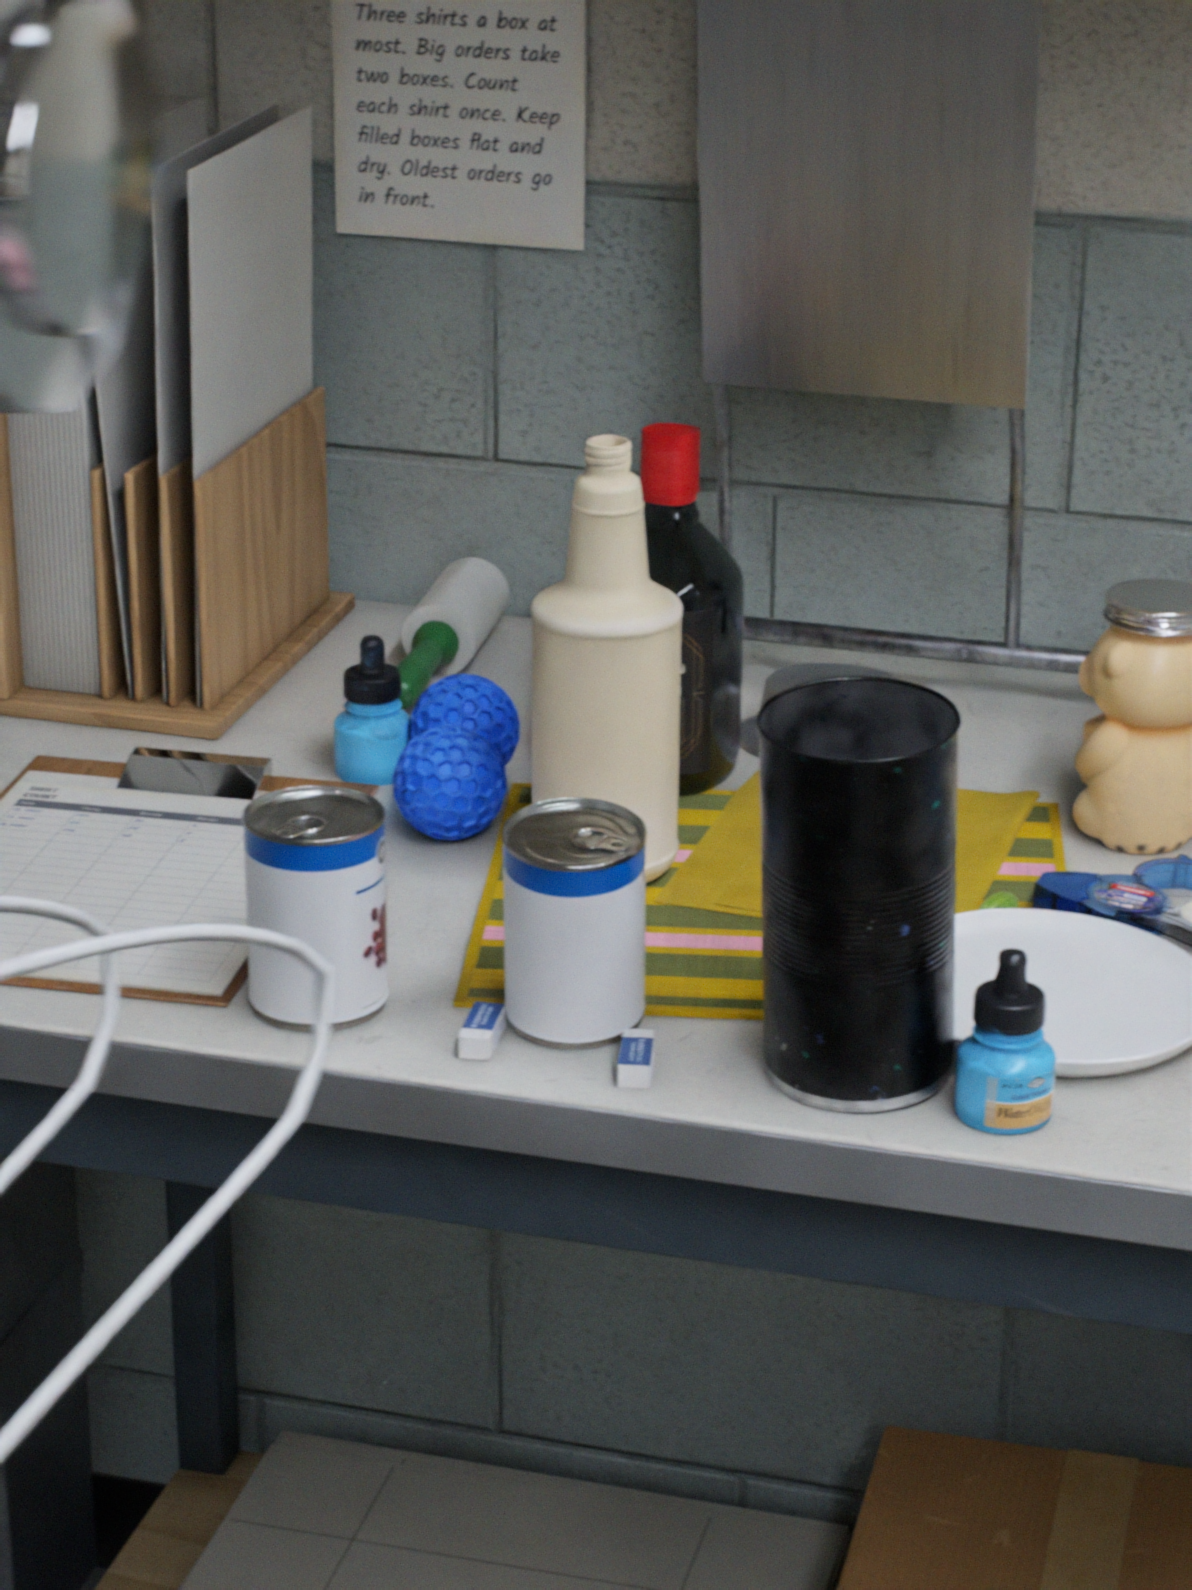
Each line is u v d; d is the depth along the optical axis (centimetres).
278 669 227.7
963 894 194.6
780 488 232.3
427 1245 264.0
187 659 221.1
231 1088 177.8
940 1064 172.5
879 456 229.4
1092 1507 222.0
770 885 169.2
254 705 224.0
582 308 231.4
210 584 217.1
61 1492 275.4
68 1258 271.3
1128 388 222.9
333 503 242.2
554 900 173.6
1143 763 199.2
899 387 213.9
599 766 191.5
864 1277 174.7
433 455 238.6
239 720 221.5
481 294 233.0
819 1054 170.6
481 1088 174.0
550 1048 178.1
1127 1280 170.5
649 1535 253.6
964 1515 221.1
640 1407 264.1
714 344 215.9
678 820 205.5
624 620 188.7
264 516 225.2
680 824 204.9
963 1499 222.8
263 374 223.5
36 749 216.6
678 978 185.1
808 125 206.6
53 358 26.1
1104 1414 252.7
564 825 177.2
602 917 174.3
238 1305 271.3
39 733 219.1
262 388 223.7
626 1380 263.6
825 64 204.3
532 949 175.7
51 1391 44.1
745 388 230.3
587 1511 256.4
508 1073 175.4
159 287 210.3
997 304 209.2
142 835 202.7
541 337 233.0
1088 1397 252.6
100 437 217.3
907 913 166.9
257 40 230.6
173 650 218.8
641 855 175.0
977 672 230.6
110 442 215.9
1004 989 168.2
